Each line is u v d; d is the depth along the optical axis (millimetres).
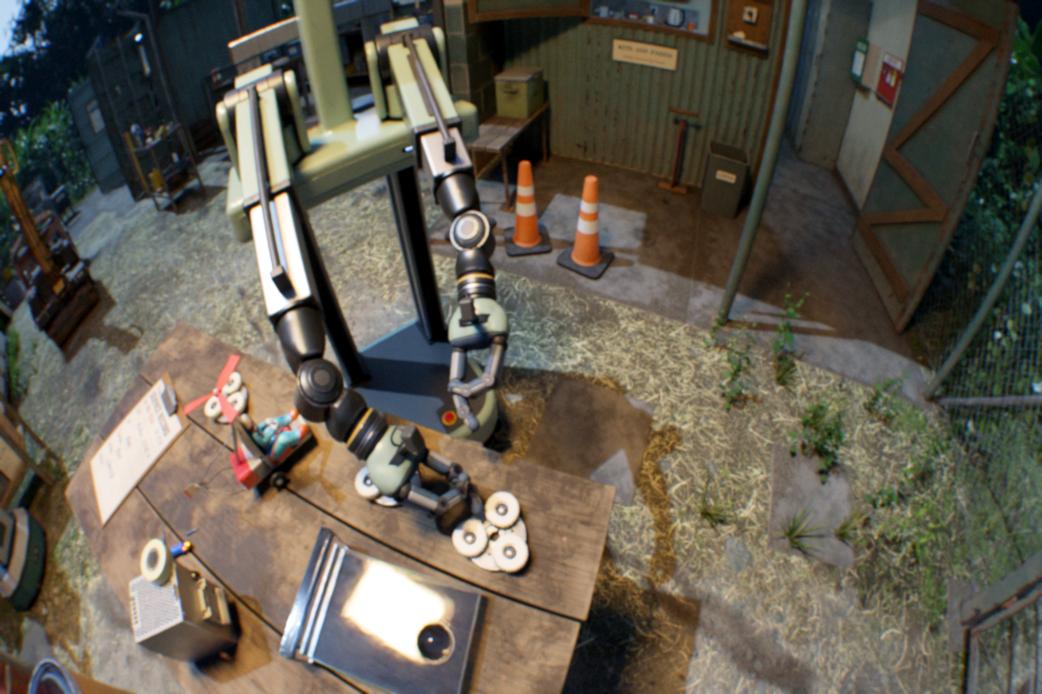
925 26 1128
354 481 594
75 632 769
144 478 565
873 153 2369
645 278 2148
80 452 1420
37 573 803
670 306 2003
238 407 653
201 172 4078
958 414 1294
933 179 1381
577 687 984
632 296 2058
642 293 2071
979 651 546
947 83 1075
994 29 566
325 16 646
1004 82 637
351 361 1355
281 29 677
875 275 2069
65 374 1835
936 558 966
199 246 2748
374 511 563
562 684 406
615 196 2731
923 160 1453
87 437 1495
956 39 895
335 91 762
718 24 2007
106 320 2228
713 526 1283
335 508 564
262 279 476
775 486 1340
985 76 760
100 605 914
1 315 2360
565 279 2158
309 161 709
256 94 573
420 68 645
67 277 1931
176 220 3209
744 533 1249
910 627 834
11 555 666
